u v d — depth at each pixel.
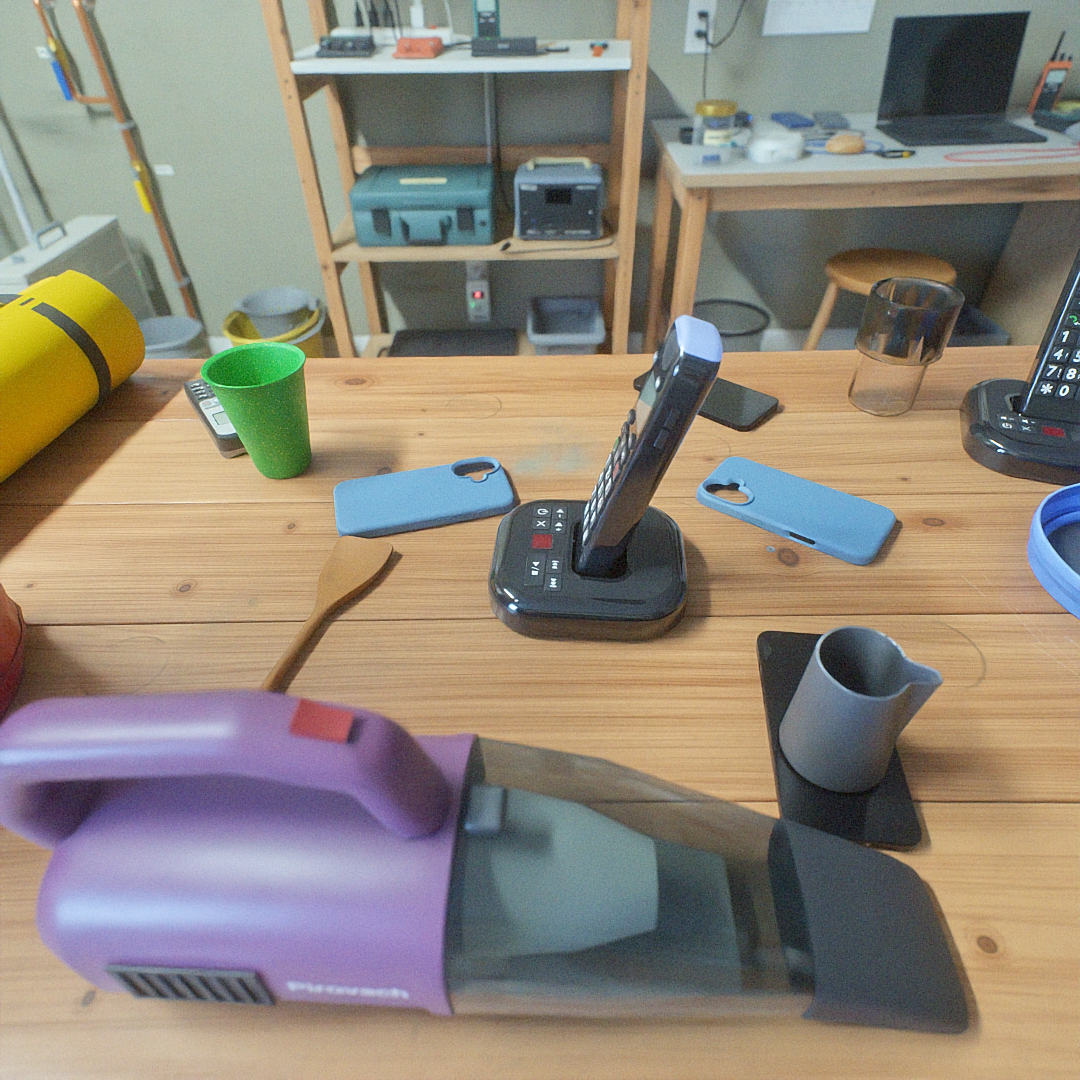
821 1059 0.308
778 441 0.684
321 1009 0.324
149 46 1.931
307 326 2.122
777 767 0.405
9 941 0.349
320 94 1.998
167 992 0.293
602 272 2.319
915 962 0.312
